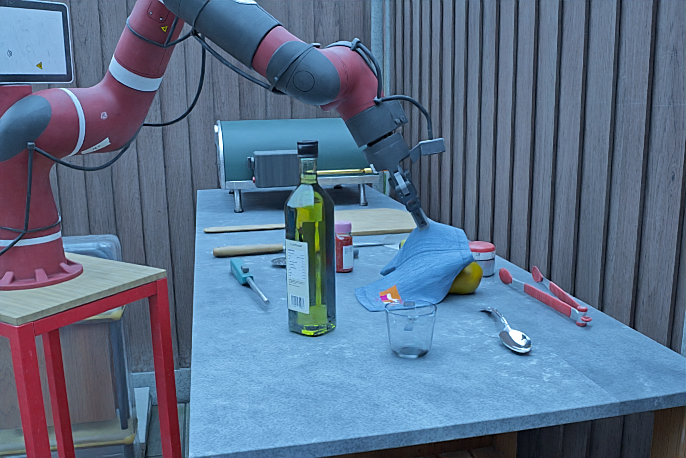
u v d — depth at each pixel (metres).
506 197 1.612
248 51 0.980
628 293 1.152
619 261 1.180
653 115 1.070
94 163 2.443
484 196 1.751
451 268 1.093
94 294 1.222
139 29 1.238
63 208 2.455
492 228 1.716
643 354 0.882
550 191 1.398
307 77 0.973
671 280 1.037
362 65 1.076
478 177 1.786
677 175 1.011
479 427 0.715
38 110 1.186
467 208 1.877
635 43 1.094
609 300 1.222
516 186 1.570
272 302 1.137
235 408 0.752
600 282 1.238
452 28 1.889
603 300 1.246
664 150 1.043
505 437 1.381
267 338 0.969
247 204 2.162
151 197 2.513
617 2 1.129
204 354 0.911
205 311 1.094
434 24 2.041
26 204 1.222
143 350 2.627
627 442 1.188
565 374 0.826
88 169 1.293
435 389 0.793
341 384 0.811
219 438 0.685
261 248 1.470
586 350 0.901
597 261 1.243
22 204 1.242
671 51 1.010
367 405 0.755
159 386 1.417
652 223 1.087
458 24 1.852
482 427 0.716
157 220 2.534
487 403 0.754
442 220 2.085
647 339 0.935
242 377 0.835
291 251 0.958
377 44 2.570
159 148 2.478
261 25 0.970
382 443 0.693
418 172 2.272
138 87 1.299
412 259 1.148
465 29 1.795
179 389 2.688
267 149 1.991
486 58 1.686
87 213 2.468
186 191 2.533
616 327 0.986
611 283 1.213
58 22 1.303
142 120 1.367
